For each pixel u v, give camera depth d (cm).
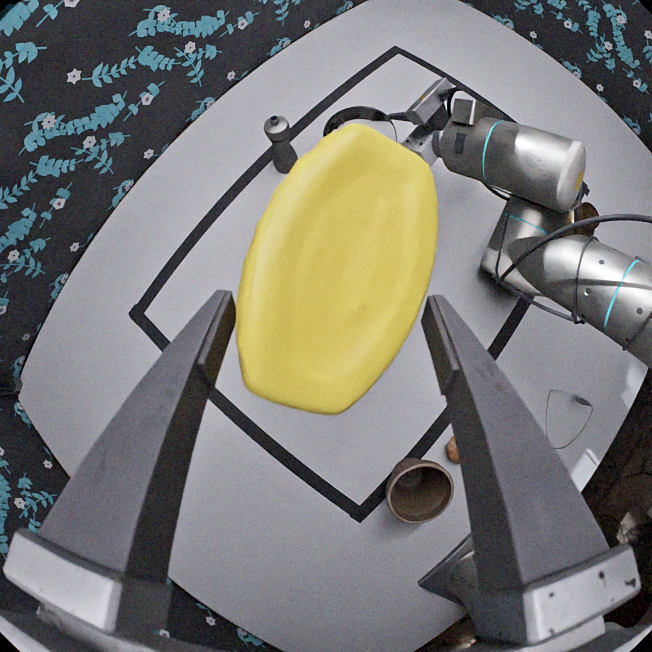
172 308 57.7
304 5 53.2
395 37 61.8
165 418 6.1
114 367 57.4
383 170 8.9
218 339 8.7
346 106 60.0
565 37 50.4
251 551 53.1
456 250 56.4
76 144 40.5
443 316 9.0
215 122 61.0
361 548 52.4
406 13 62.8
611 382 52.5
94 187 51.3
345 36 62.3
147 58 38.7
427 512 44.9
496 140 31.0
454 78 59.9
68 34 23.0
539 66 59.9
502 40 61.1
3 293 43.4
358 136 8.4
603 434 51.5
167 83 47.2
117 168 53.5
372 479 53.6
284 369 8.4
